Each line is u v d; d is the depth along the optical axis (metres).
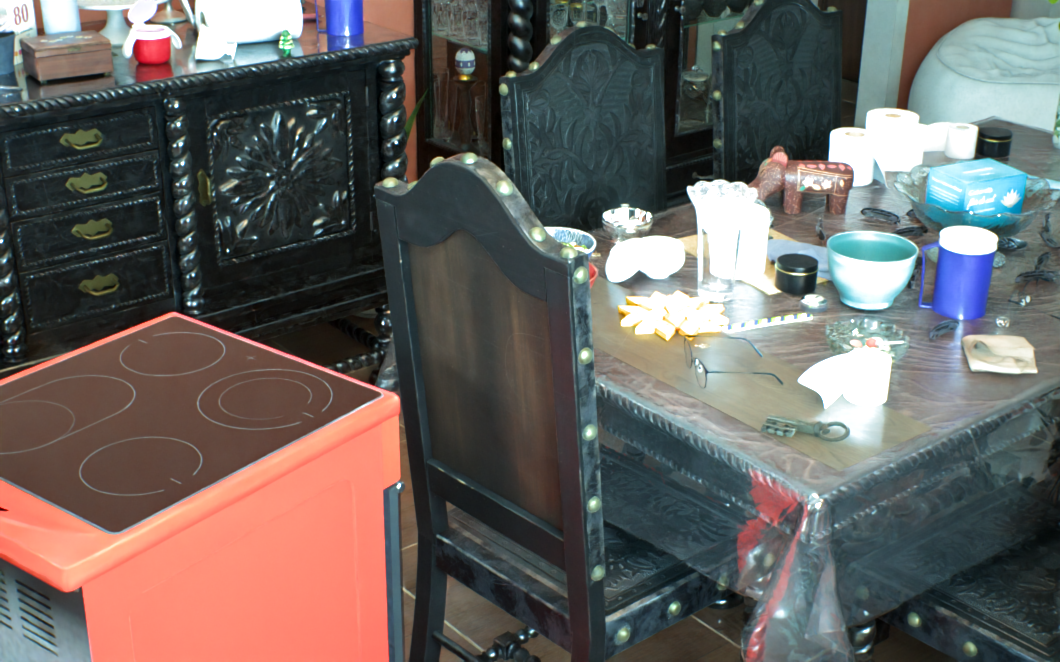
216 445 2.074
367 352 4.071
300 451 2.072
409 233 2.280
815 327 2.638
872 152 3.305
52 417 2.144
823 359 2.519
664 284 2.811
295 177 3.757
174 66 3.475
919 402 2.378
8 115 3.175
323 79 3.717
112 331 3.563
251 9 3.616
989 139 3.526
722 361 2.504
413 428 2.493
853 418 2.322
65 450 2.056
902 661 3.032
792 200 3.158
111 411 2.163
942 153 3.569
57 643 1.905
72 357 2.325
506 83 3.087
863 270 2.646
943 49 5.988
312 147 3.764
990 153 3.536
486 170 2.108
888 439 2.261
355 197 3.897
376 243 3.990
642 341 2.573
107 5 3.534
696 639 3.089
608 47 3.222
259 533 2.061
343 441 2.142
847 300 2.719
